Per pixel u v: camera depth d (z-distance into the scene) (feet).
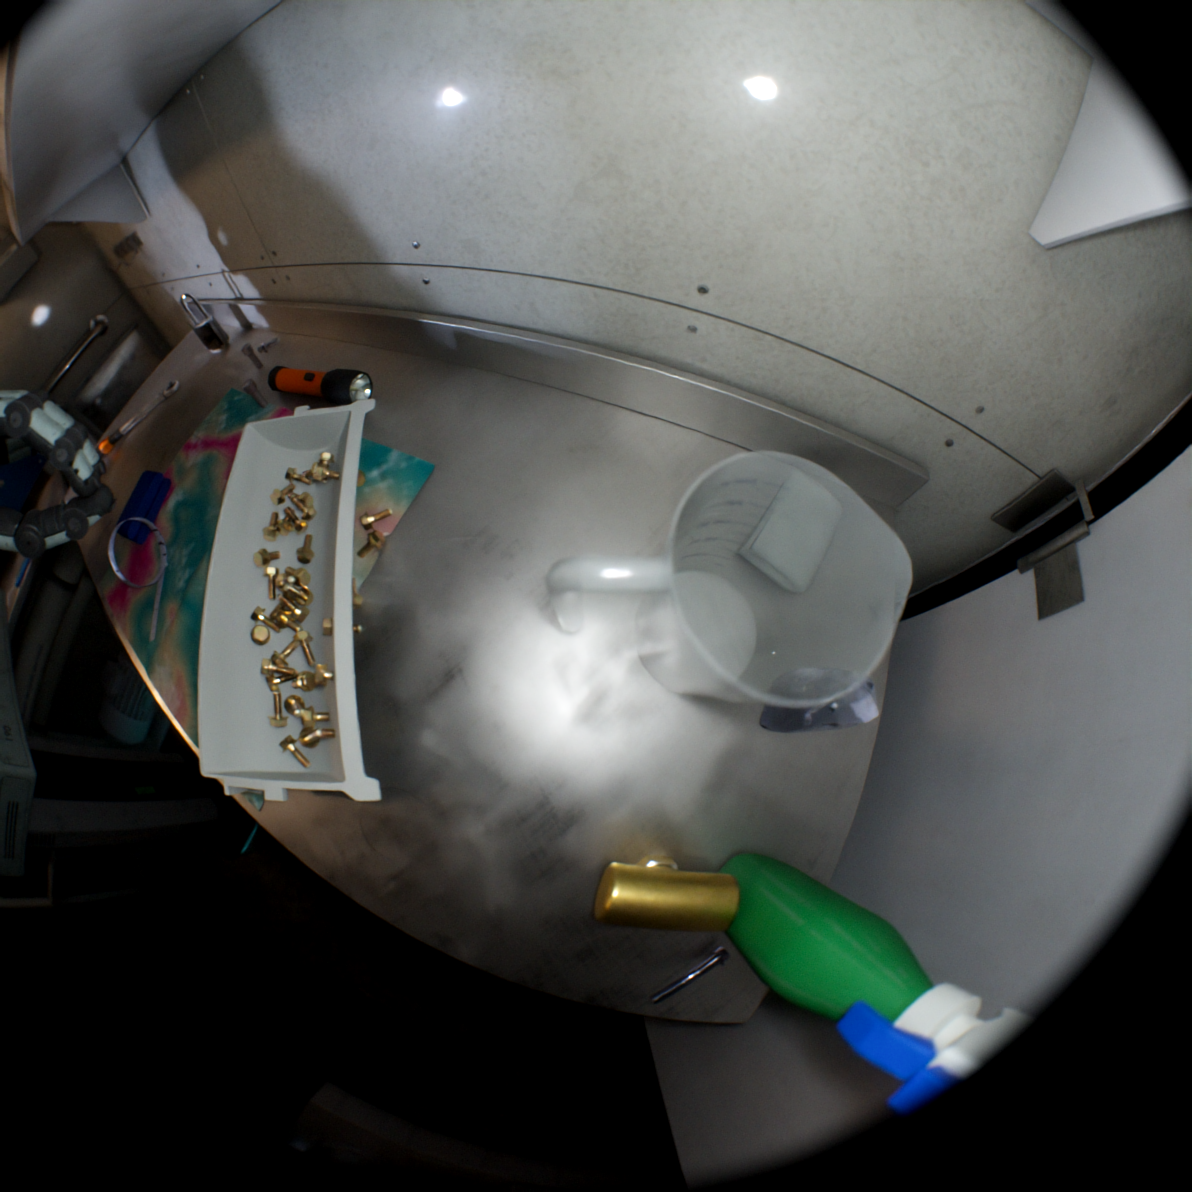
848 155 0.421
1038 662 0.521
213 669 0.698
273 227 1.136
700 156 0.576
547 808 0.723
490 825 0.703
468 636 0.939
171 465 1.316
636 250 0.843
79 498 0.453
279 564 1.010
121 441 1.484
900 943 0.166
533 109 0.596
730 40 0.333
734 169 0.569
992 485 0.763
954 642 0.974
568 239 0.887
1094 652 0.310
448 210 0.915
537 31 0.421
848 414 0.930
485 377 1.389
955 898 0.317
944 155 0.293
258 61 0.469
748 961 0.307
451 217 0.934
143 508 1.109
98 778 1.137
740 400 1.032
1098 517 3.473
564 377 1.274
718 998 0.384
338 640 0.786
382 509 1.129
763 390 1.027
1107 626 0.288
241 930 1.804
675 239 0.774
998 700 0.630
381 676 0.889
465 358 1.390
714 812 0.685
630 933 0.537
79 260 1.520
